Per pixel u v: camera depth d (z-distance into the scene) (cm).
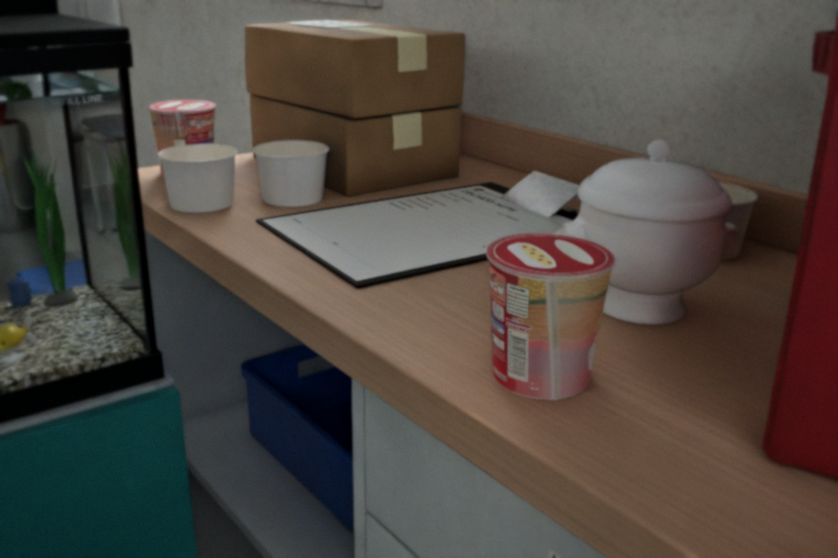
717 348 63.4
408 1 129.7
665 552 42.6
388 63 98.4
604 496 45.7
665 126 96.4
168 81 216.7
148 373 84.8
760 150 87.3
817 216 42.9
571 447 50.2
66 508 80.6
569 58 105.9
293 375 125.2
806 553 41.2
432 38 101.8
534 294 52.4
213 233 87.1
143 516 86.3
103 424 80.4
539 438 51.1
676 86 94.0
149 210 96.6
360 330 65.3
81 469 80.4
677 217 61.5
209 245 83.9
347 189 100.7
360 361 63.9
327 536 102.1
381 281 74.6
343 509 102.7
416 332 65.2
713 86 90.2
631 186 63.2
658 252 62.7
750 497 45.6
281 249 82.8
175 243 91.7
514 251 55.6
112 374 82.4
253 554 144.2
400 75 100.0
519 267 52.8
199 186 92.6
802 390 46.2
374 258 79.7
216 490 110.4
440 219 91.9
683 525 43.3
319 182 97.7
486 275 77.2
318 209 94.8
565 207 95.6
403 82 100.7
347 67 96.1
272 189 96.3
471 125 121.2
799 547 41.6
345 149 99.1
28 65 69.1
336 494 103.4
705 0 88.7
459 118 108.1
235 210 95.1
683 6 91.1
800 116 83.0
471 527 60.9
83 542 82.8
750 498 45.5
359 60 95.7
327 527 103.8
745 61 86.5
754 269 80.1
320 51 99.6
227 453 118.7
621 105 100.9
